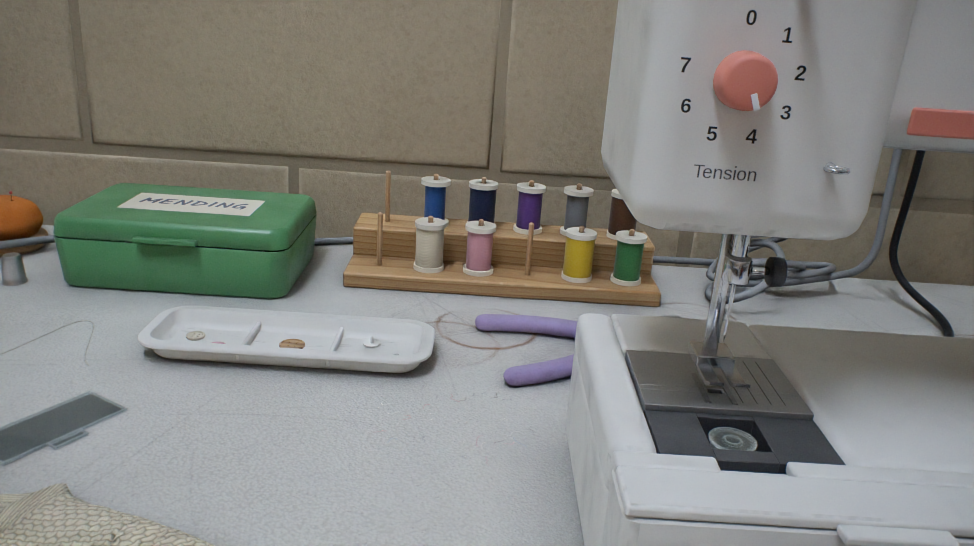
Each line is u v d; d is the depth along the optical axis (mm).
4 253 698
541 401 519
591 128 783
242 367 536
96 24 754
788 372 390
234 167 799
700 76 276
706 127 282
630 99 310
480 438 471
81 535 354
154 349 537
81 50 764
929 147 302
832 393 370
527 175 801
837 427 340
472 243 688
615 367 380
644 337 417
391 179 803
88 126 789
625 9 336
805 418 350
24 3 749
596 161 794
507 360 572
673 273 779
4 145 796
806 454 322
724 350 371
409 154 793
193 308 583
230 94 774
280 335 577
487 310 658
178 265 636
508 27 753
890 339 436
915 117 285
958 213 810
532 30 752
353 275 682
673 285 746
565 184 804
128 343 558
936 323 698
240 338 568
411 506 406
